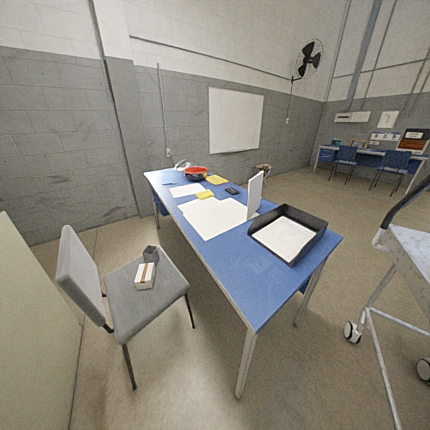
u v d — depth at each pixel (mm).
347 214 2409
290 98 3599
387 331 1001
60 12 1346
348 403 736
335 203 2763
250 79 2806
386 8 3113
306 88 3849
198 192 1243
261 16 2489
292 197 3017
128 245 1842
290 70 3307
